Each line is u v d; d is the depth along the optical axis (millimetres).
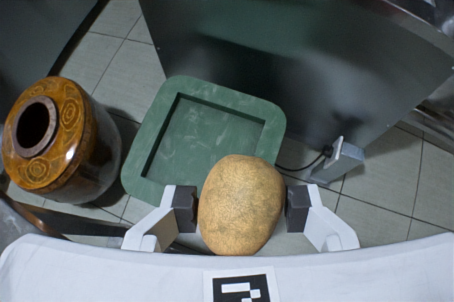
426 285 70
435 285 69
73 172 726
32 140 932
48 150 698
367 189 1116
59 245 93
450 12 366
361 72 569
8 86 939
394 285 74
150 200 643
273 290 79
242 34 612
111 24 1397
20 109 721
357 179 1130
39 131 965
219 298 78
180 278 84
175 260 91
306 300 76
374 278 78
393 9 367
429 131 1004
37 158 692
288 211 133
